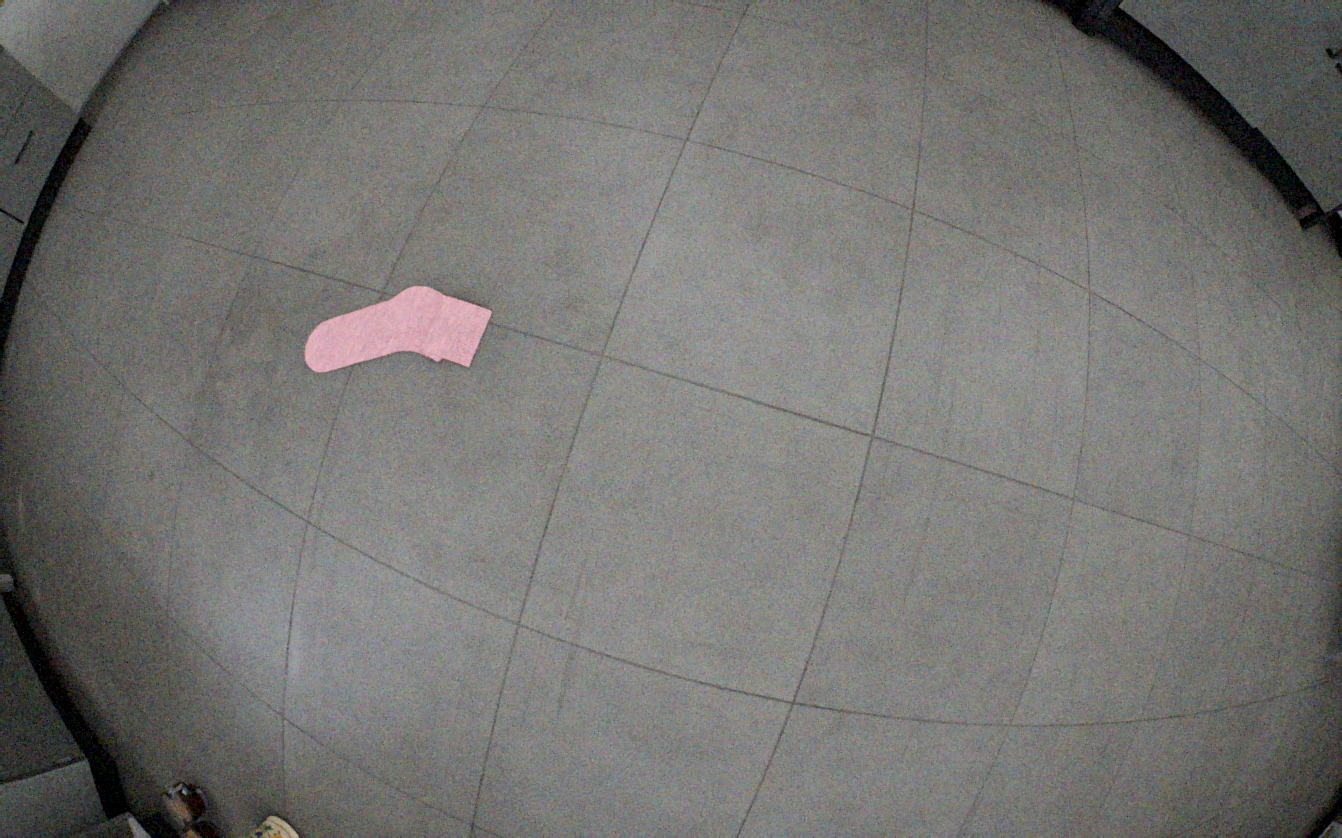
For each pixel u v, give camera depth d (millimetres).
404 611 491
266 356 540
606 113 619
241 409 524
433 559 505
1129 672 493
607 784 462
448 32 656
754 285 576
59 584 410
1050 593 517
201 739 410
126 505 477
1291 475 562
